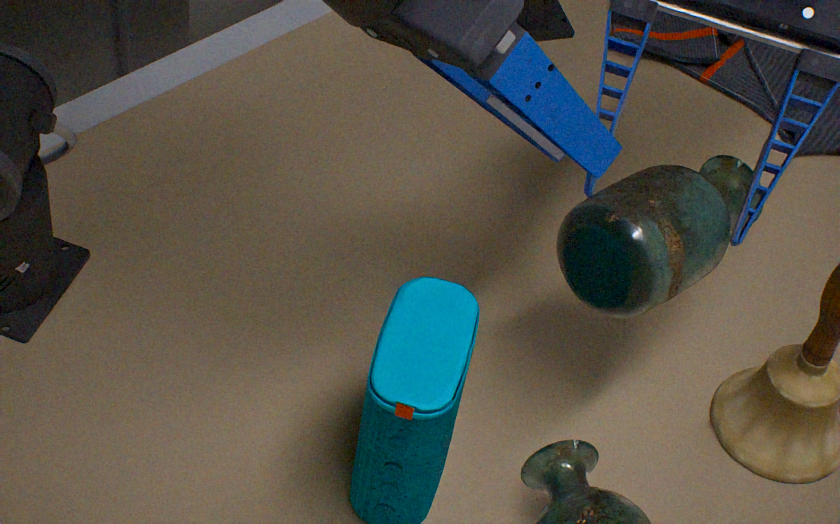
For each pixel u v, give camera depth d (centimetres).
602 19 110.5
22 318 85.3
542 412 85.5
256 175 95.7
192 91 100.3
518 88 67.7
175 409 82.8
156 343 85.7
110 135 96.7
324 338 87.3
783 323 92.1
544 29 108.3
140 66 186.5
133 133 97.0
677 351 89.7
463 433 83.8
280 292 89.3
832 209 99.5
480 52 63.5
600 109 76.9
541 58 67.8
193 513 78.5
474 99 74.7
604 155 72.5
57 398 82.4
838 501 83.6
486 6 63.3
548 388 86.7
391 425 71.6
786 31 75.8
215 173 95.4
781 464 83.7
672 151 101.6
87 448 80.4
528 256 93.6
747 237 96.9
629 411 86.2
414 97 102.4
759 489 83.6
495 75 66.6
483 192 96.9
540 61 67.8
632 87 105.7
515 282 92.0
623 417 85.9
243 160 96.5
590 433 84.8
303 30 105.9
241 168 96.0
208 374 84.6
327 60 104.0
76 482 79.0
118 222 91.7
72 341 85.1
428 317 74.0
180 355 85.3
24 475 78.9
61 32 175.2
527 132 75.1
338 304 89.2
